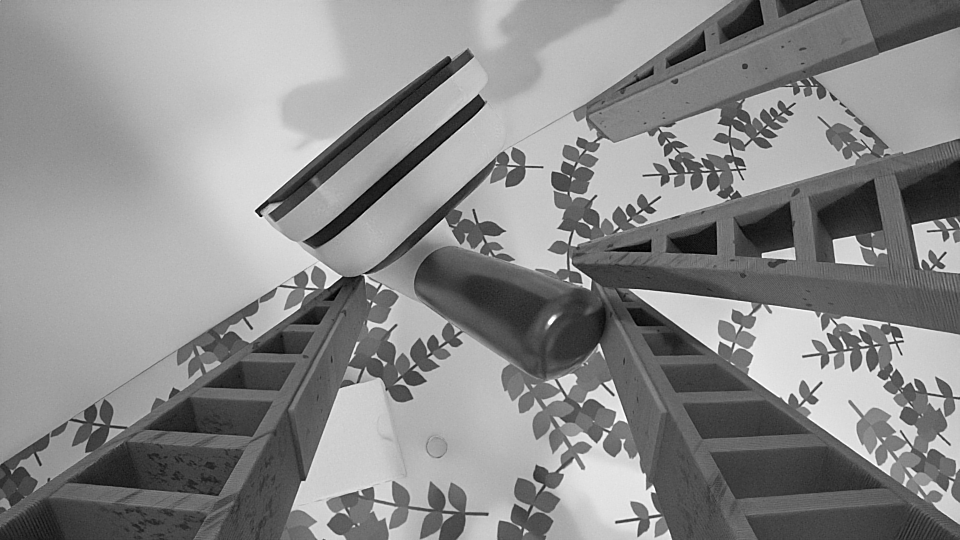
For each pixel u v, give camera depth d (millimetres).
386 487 359
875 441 362
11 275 250
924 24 91
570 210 441
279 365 106
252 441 82
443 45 320
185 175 277
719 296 104
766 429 92
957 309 66
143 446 81
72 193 240
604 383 385
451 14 303
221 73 244
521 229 434
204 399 94
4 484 356
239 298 397
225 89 252
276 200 155
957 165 70
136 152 247
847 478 76
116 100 219
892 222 72
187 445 81
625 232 112
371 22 274
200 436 83
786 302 92
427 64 325
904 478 350
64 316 296
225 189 304
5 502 351
